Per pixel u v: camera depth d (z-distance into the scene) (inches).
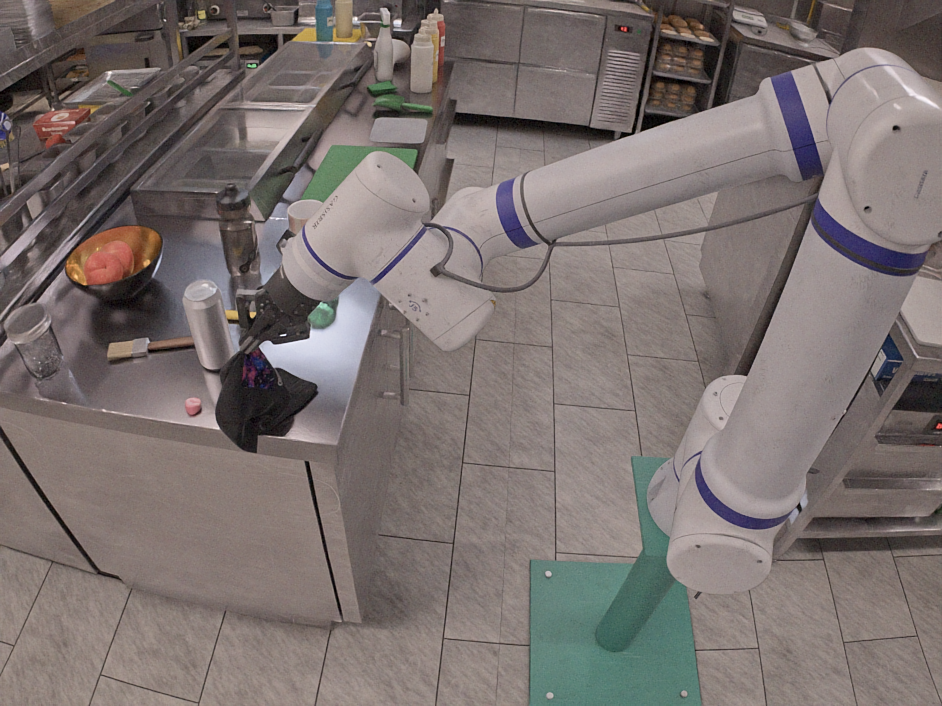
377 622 62.82
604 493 77.16
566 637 62.14
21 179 52.70
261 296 33.17
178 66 67.56
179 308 46.93
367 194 28.36
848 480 60.07
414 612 64.03
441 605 64.86
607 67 142.09
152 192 55.22
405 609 64.22
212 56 146.62
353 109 78.10
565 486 77.73
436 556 69.40
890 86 18.34
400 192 28.37
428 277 30.13
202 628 59.97
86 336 43.83
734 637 62.39
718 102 148.33
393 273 29.98
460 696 57.23
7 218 42.73
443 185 98.87
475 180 136.19
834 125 21.15
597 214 30.63
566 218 31.28
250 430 38.05
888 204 18.39
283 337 35.39
